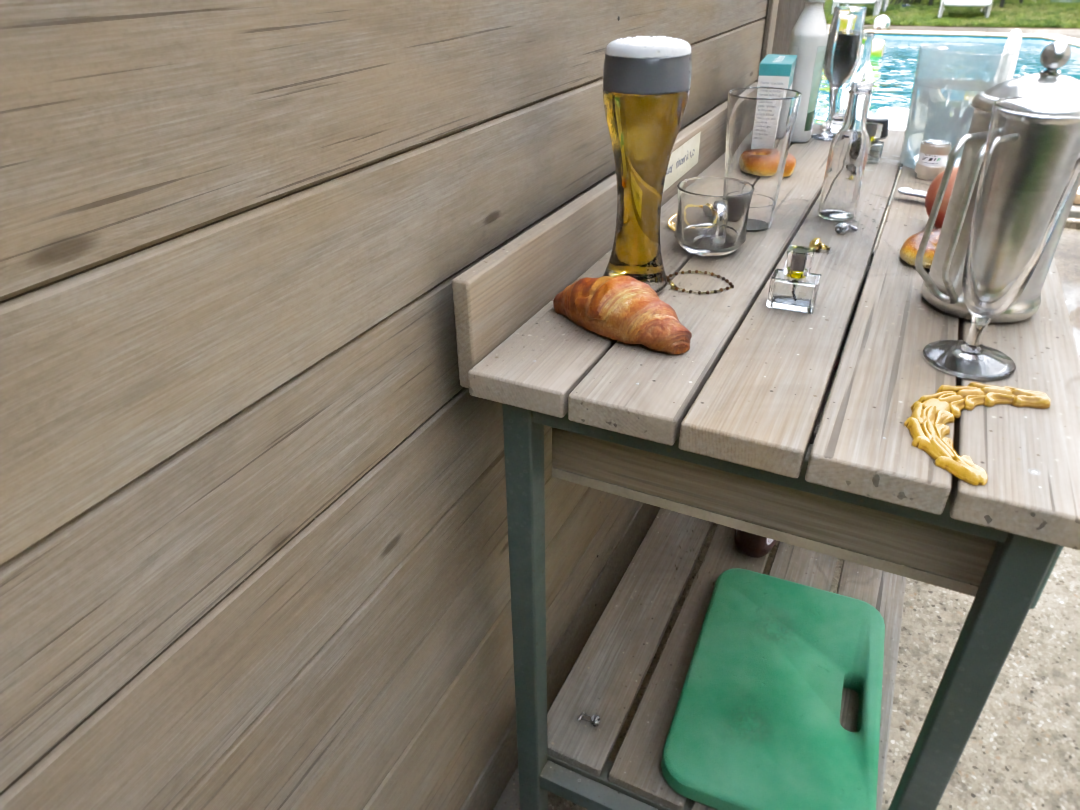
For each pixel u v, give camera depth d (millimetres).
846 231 934
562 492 1081
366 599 672
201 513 471
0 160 322
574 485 1122
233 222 443
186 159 404
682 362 658
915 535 611
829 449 541
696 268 848
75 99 345
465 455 777
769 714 979
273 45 439
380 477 643
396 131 558
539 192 795
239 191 441
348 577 633
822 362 653
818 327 712
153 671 464
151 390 416
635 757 967
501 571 940
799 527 657
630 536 1511
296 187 481
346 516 611
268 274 475
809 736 951
